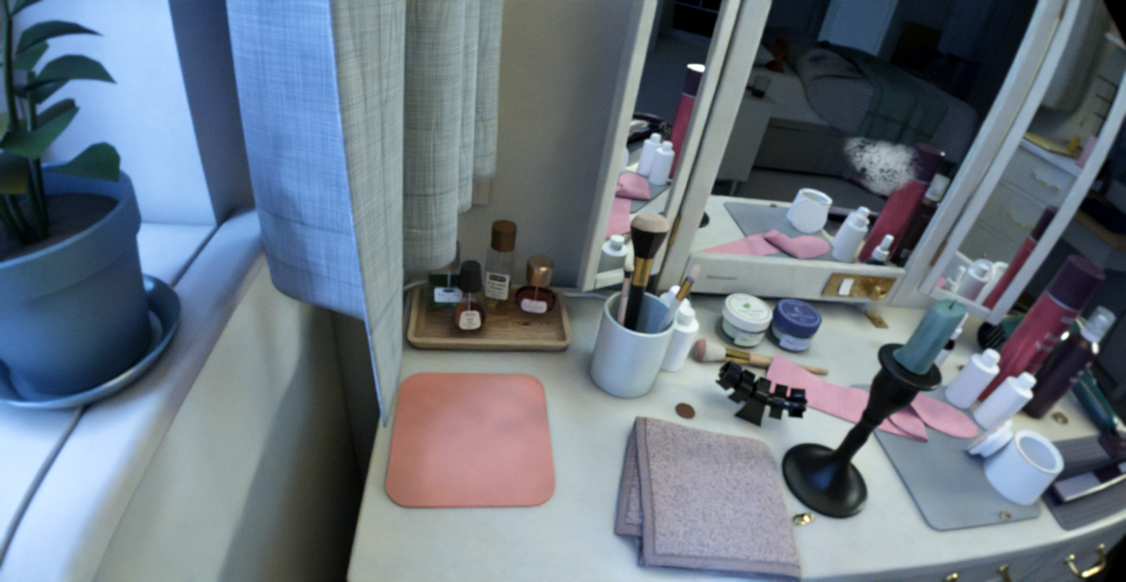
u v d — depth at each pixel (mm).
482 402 581
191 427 396
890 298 776
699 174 631
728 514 487
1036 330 598
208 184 404
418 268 413
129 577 307
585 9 567
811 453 562
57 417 259
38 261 211
